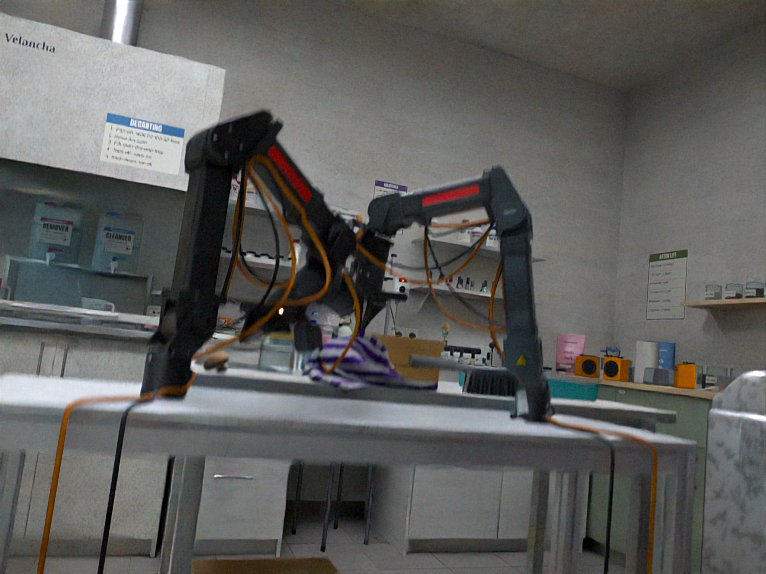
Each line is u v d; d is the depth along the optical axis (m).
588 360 3.492
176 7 3.170
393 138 3.545
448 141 3.670
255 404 0.848
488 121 3.777
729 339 3.169
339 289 0.994
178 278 0.847
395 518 2.895
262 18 3.325
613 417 1.316
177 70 2.515
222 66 3.231
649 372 3.069
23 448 0.640
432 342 1.461
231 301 0.851
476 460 0.834
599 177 4.044
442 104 3.673
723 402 1.301
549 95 3.950
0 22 2.302
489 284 3.698
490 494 2.913
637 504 1.369
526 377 1.016
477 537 2.873
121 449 0.639
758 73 3.227
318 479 3.254
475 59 3.776
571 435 0.892
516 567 2.765
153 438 0.686
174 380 0.811
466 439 0.828
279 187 0.943
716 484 1.274
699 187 3.492
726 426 1.275
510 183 1.073
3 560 0.845
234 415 0.719
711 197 3.403
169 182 2.474
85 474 2.331
